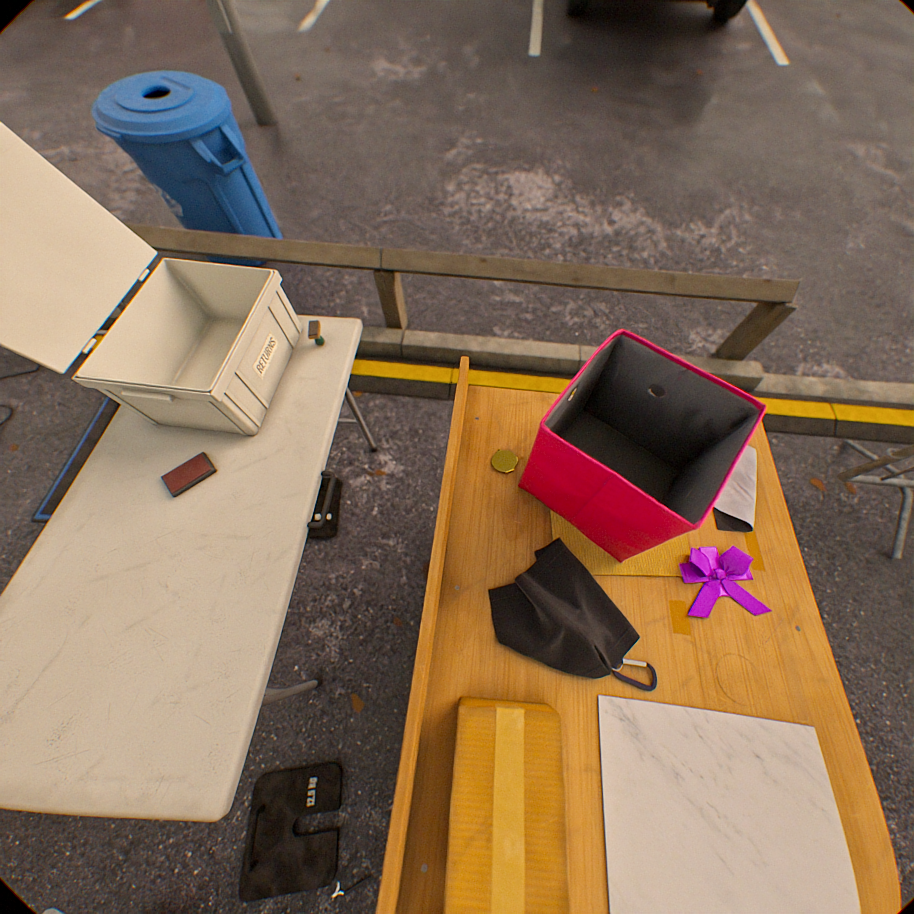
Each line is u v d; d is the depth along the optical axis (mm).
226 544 878
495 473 859
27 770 700
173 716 733
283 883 1148
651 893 564
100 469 959
